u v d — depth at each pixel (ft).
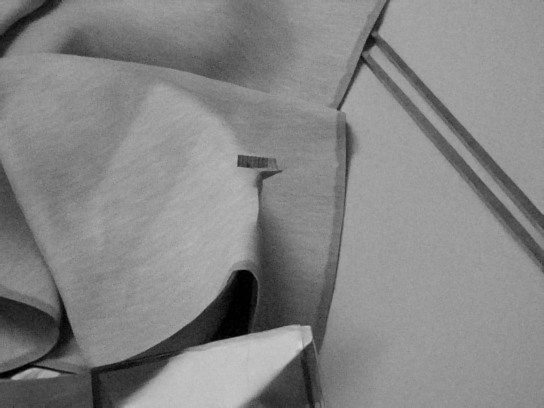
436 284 2.246
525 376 2.127
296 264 2.274
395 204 2.357
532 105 2.497
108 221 2.188
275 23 2.628
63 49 2.476
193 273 2.118
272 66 2.548
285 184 2.381
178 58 2.511
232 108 2.459
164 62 2.509
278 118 2.452
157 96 2.189
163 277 2.145
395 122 2.480
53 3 2.600
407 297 2.232
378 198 2.367
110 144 2.199
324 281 2.252
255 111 2.458
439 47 2.601
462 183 2.383
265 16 2.629
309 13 2.654
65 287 2.141
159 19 2.552
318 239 2.308
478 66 2.565
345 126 2.426
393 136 2.458
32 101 2.208
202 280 2.096
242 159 2.092
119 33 2.514
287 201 2.361
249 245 1.991
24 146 2.199
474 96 2.516
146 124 2.185
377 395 2.114
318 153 2.418
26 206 2.201
